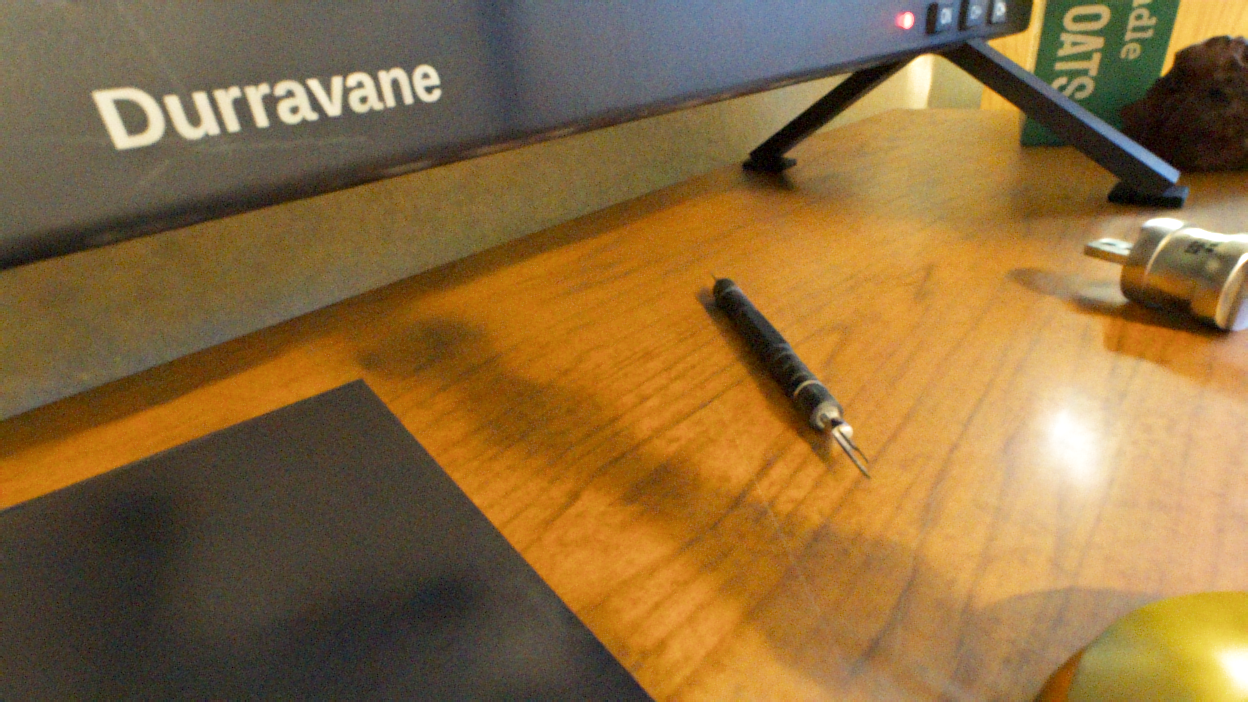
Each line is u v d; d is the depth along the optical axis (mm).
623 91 158
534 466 161
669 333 224
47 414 208
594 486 152
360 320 259
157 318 249
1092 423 157
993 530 128
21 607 116
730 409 177
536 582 113
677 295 255
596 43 148
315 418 170
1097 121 321
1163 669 84
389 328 249
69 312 228
